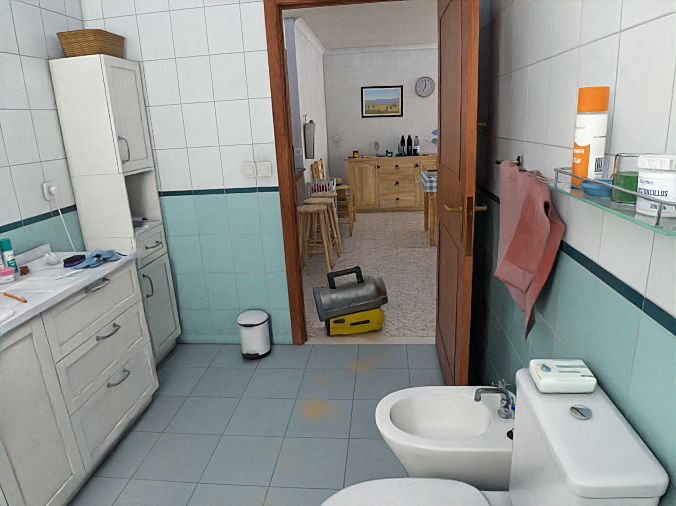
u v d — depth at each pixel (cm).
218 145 260.2
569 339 119.3
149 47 247.5
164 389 247.9
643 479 71.2
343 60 678.3
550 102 128.6
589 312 107.0
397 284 390.0
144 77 252.8
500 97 183.9
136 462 192.2
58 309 161.9
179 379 257.5
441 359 250.7
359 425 210.7
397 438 144.1
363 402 228.1
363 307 297.0
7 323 136.1
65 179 232.5
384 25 521.9
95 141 228.5
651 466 73.6
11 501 135.8
